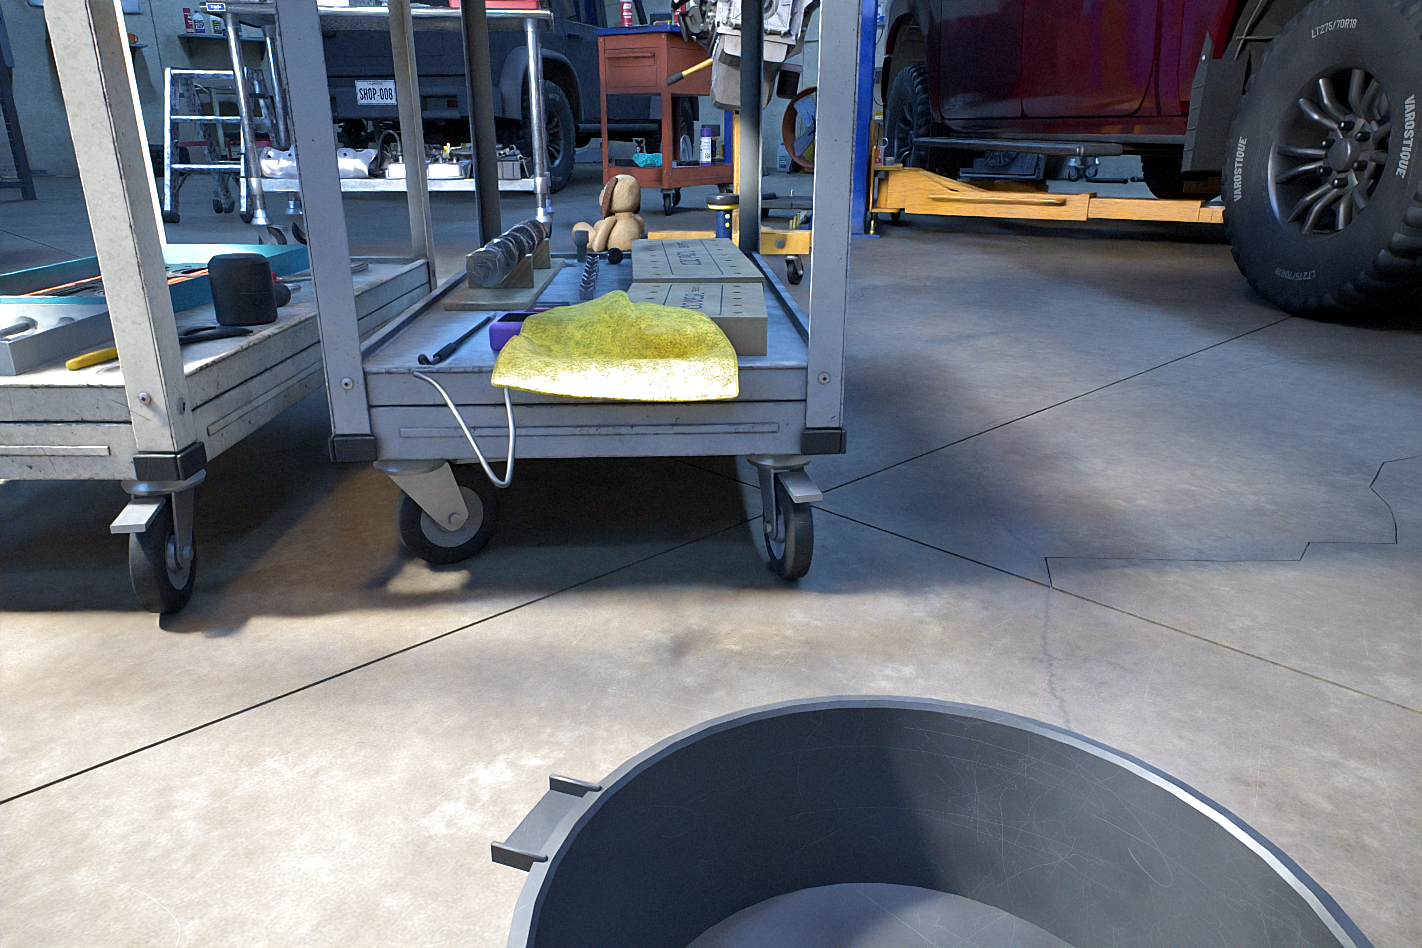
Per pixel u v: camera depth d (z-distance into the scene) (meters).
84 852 0.738
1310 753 0.848
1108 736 0.870
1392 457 1.588
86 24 0.884
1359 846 0.741
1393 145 2.351
